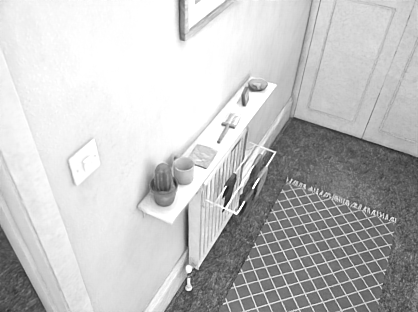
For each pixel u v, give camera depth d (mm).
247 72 1811
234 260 2103
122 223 1245
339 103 2750
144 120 1138
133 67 1000
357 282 2034
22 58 698
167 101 1222
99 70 890
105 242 1192
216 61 1451
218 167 1625
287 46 2284
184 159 1361
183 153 1472
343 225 2289
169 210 1275
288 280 2027
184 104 1337
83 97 874
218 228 2017
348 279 2044
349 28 2417
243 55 1684
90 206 1050
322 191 2474
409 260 2141
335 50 2540
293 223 2286
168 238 1659
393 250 2183
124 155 1109
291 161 2663
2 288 1955
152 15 996
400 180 2568
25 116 750
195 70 1321
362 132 2801
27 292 1945
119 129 1041
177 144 1401
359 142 2825
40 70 743
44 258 956
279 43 2114
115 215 1187
